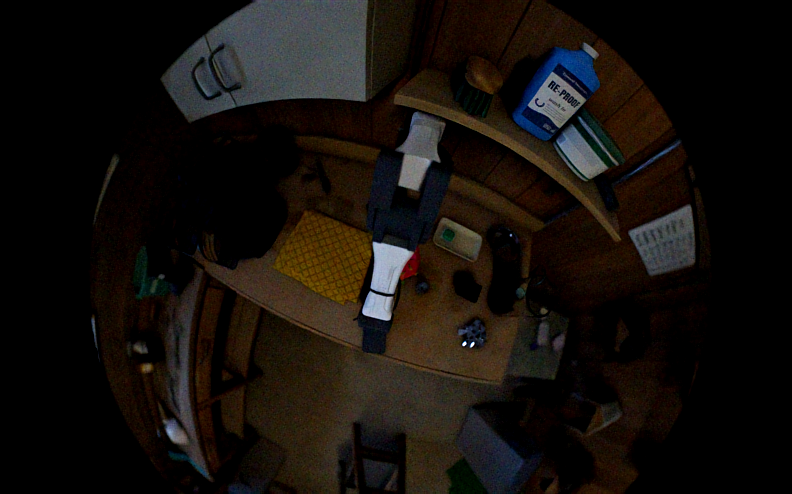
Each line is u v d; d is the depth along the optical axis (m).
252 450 0.814
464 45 0.158
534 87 0.138
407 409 1.319
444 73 0.240
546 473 0.680
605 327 0.986
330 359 1.326
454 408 1.357
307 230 0.562
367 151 0.577
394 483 0.911
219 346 0.978
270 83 0.157
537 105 0.162
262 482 0.541
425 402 1.345
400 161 0.187
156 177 0.254
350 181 0.620
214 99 0.142
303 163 0.615
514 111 0.208
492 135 0.223
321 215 0.578
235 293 1.076
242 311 1.064
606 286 0.723
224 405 0.874
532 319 0.999
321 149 0.608
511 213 0.630
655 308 0.455
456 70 0.231
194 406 0.379
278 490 0.789
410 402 1.333
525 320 0.992
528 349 0.964
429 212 0.224
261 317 1.304
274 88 0.172
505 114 0.228
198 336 0.512
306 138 0.550
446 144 0.474
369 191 0.620
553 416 1.107
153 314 0.355
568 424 0.665
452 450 1.270
